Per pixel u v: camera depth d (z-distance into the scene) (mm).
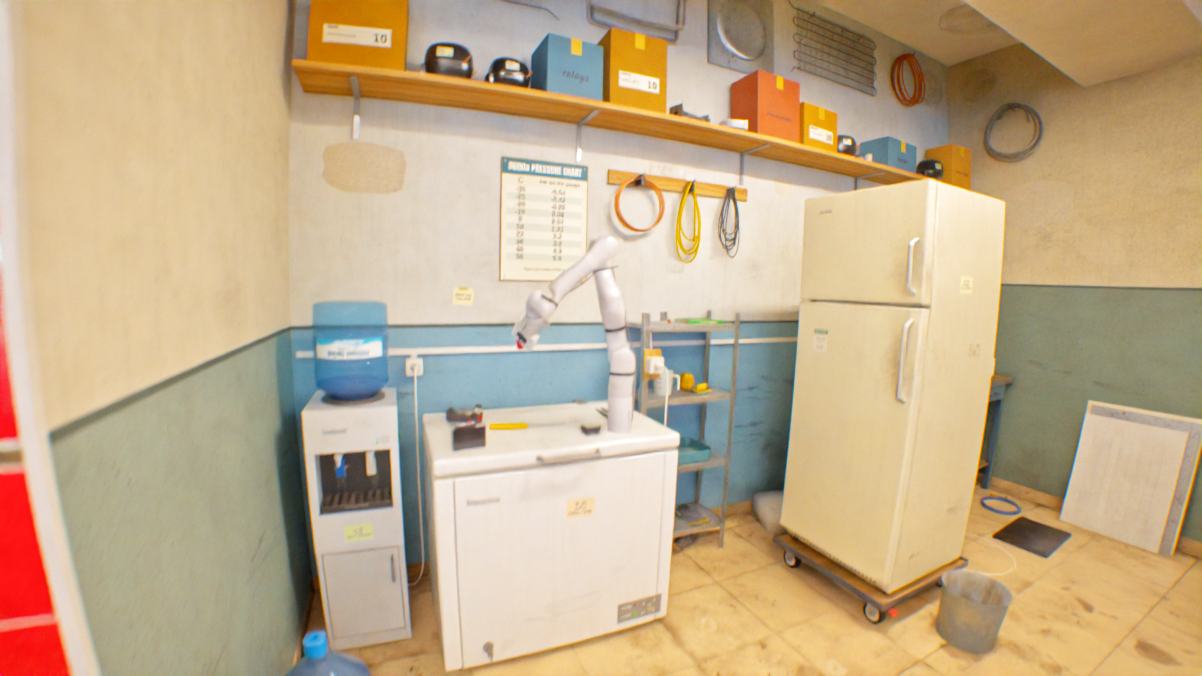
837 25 2752
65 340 493
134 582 600
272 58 1414
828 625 1804
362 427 1564
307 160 1773
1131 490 2199
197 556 835
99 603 511
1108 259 2396
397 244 1944
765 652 1674
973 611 1542
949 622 1622
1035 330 2815
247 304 1266
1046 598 1811
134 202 656
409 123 1904
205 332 960
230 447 1085
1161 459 2100
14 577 433
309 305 1838
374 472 1665
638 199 2344
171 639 682
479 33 1964
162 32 692
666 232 2424
